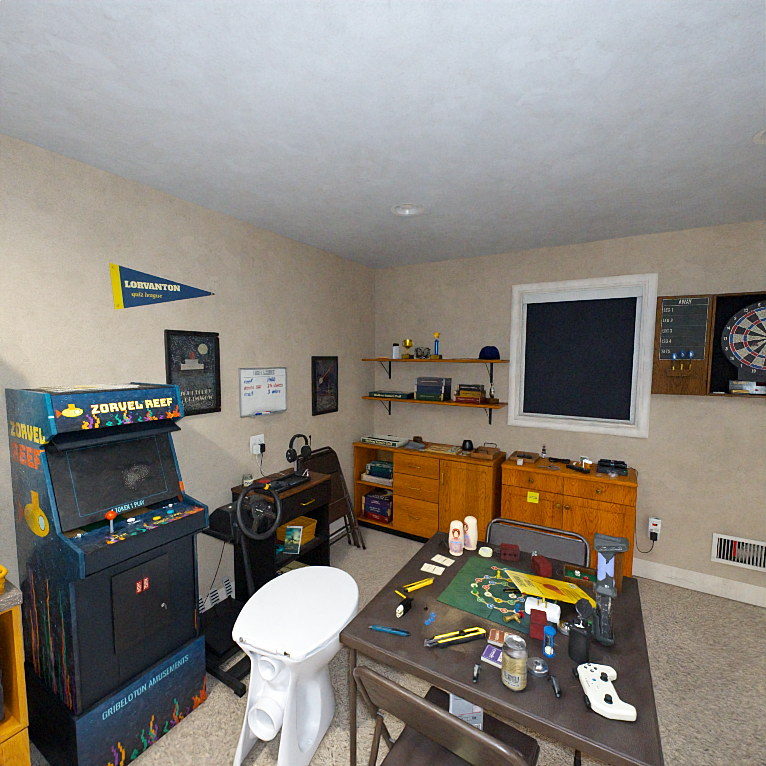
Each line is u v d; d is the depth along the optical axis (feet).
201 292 7.426
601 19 3.243
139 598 5.092
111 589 4.815
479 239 9.359
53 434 4.377
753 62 3.705
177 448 7.172
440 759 3.651
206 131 4.901
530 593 4.387
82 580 4.542
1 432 5.092
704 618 7.894
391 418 12.723
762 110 4.422
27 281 5.244
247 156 5.512
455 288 11.316
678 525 8.971
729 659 6.825
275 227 8.566
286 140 5.096
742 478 8.339
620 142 5.098
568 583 4.991
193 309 7.313
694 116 4.540
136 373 6.495
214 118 4.631
